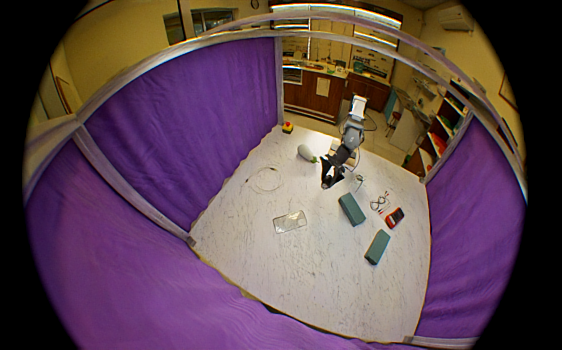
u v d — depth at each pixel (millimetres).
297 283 532
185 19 444
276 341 200
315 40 2602
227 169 846
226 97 623
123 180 281
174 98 389
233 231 688
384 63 2106
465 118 270
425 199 687
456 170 406
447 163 503
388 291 433
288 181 852
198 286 282
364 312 404
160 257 248
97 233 95
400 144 1987
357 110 498
